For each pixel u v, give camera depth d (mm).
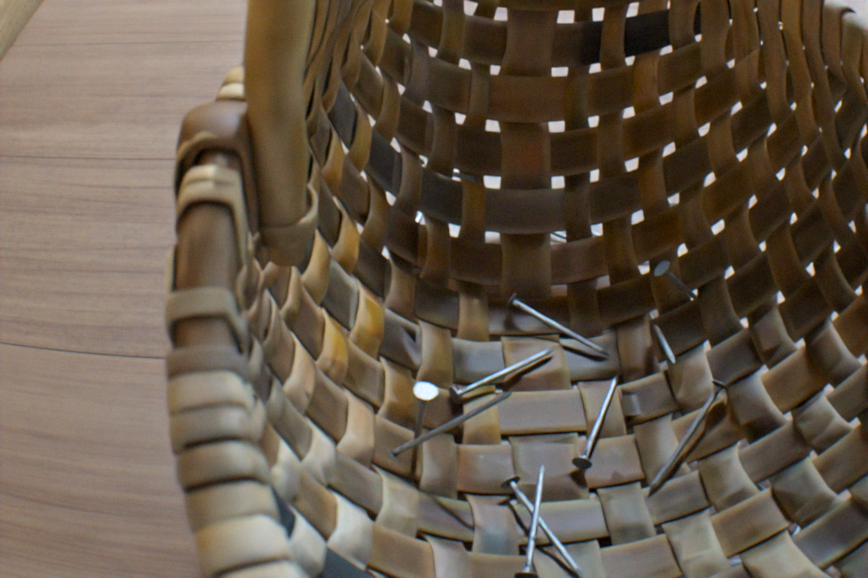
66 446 265
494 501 273
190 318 132
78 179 462
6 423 265
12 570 185
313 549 154
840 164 305
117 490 250
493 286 415
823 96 321
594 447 305
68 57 618
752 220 351
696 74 412
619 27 449
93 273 383
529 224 434
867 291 256
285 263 220
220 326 133
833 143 309
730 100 388
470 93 453
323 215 320
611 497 273
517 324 383
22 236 398
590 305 388
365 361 305
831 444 225
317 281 290
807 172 326
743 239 348
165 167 490
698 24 411
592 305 387
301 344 264
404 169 402
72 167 473
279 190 199
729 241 356
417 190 406
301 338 258
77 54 625
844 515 186
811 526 195
